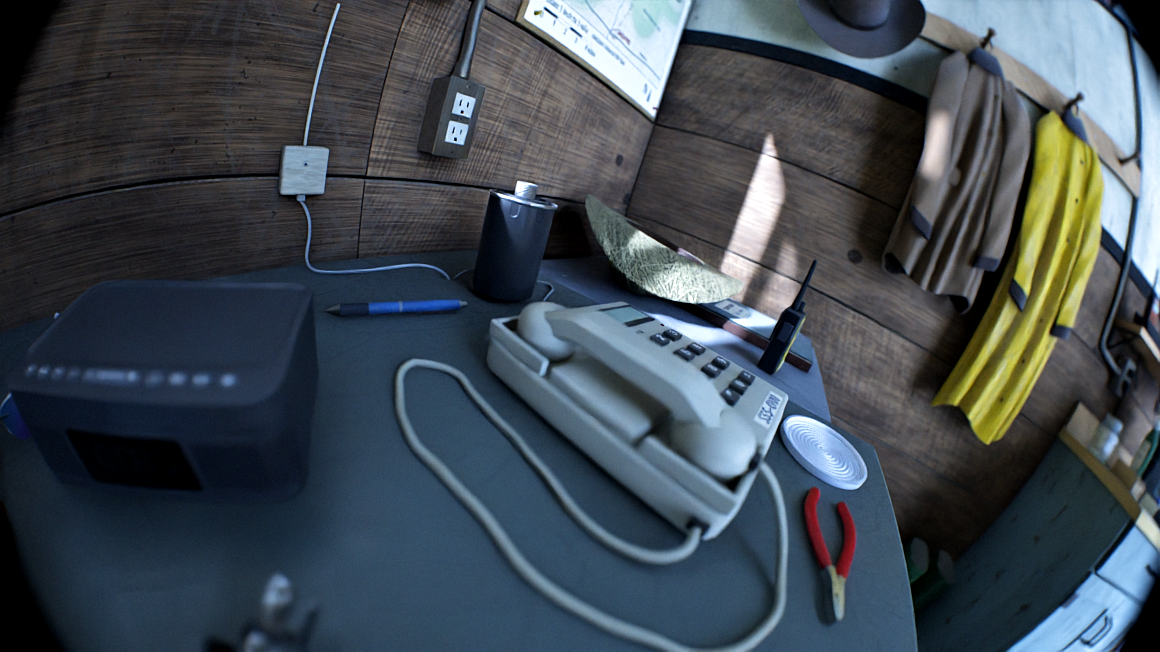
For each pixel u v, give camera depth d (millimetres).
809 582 149
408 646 85
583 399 205
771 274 840
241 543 84
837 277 747
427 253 480
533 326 238
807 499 212
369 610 91
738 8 687
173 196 178
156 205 163
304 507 116
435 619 99
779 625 122
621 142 829
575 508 168
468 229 570
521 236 353
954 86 393
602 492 190
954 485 603
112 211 117
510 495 170
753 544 174
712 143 843
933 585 517
